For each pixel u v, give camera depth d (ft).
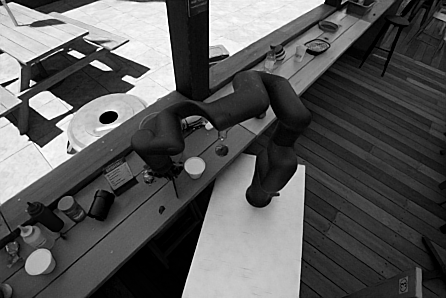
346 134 8.574
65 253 2.818
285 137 2.564
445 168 7.744
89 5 15.389
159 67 10.767
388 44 13.385
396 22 9.556
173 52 3.956
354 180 7.341
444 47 13.727
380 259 5.827
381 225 6.413
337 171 7.538
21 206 2.999
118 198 3.331
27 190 3.151
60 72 8.138
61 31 7.779
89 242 2.923
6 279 2.587
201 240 3.327
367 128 8.819
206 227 3.449
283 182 2.765
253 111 2.101
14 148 7.633
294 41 6.386
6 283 2.556
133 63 10.935
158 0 16.021
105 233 3.009
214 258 3.178
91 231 3.014
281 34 6.261
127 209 3.235
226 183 3.922
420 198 6.979
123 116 5.281
